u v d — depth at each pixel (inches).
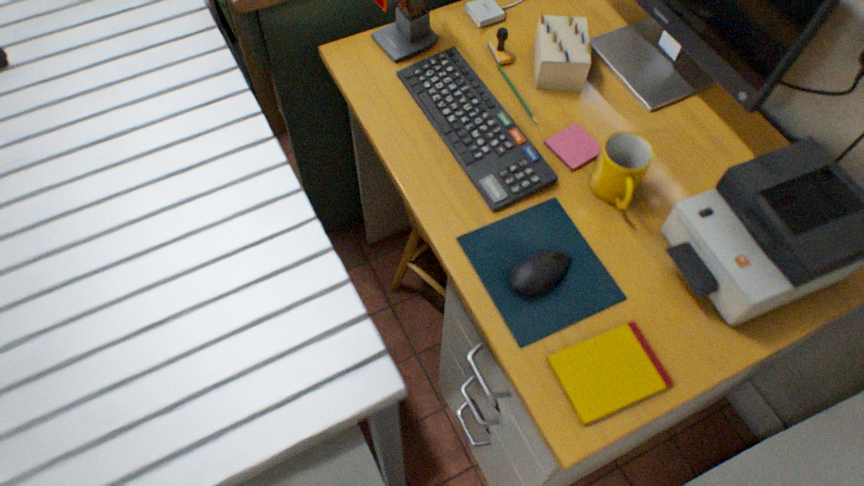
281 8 47.04
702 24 40.72
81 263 32.44
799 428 48.84
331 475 51.57
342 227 75.02
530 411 33.94
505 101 45.67
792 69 43.51
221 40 41.40
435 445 61.81
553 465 36.65
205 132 37.45
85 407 28.54
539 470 39.91
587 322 36.55
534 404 33.95
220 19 81.35
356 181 68.90
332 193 68.60
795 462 50.72
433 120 44.04
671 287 37.85
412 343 67.41
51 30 41.63
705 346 35.89
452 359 51.34
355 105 45.21
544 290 37.17
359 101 45.42
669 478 60.56
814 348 51.69
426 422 62.99
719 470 56.75
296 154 60.81
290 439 27.94
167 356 29.88
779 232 33.77
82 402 29.12
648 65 47.33
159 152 36.37
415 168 42.29
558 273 37.18
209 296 31.57
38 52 40.52
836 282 37.89
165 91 39.09
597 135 44.10
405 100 45.55
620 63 47.39
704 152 43.45
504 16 49.95
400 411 63.56
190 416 28.40
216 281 32.02
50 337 30.28
